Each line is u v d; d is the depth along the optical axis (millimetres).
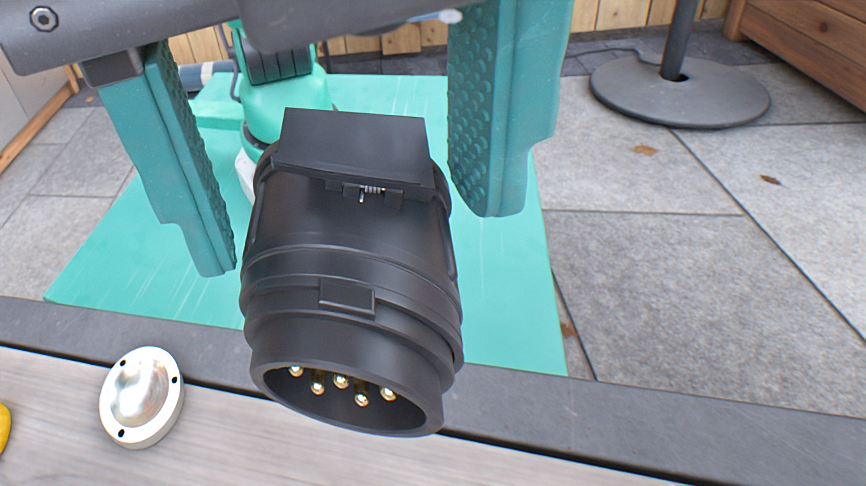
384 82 766
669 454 191
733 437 190
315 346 98
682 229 964
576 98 1374
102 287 556
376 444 220
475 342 397
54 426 267
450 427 219
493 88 97
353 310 96
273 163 119
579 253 978
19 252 1447
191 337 292
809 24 1151
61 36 72
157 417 247
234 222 589
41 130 2113
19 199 1693
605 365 801
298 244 111
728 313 818
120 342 302
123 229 632
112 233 631
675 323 826
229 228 130
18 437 267
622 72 1359
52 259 1382
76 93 2345
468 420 219
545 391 220
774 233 910
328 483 212
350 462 217
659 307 854
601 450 198
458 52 107
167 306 509
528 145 103
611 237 989
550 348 378
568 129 1280
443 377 103
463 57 106
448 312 103
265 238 122
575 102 1361
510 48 91
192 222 112
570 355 827
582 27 1575
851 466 176
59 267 1346
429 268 106
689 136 1155
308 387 123
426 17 1155
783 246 886
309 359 96
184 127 102
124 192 701
